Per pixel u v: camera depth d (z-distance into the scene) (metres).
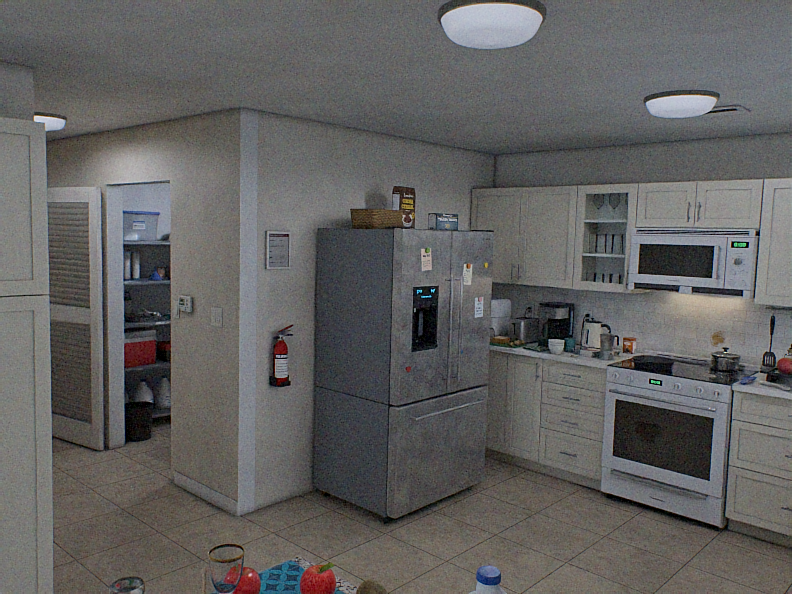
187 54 2.746
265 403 4.189
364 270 4.041
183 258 4.394
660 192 4.518
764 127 4.112
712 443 4.043
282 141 4.119
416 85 3.183
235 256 3.992
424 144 5.082
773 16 2.112
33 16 2.320
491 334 5.281
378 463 4.041
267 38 2.481
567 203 4.983
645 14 2.113
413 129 4.511
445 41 2.452
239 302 3.988
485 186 5.699
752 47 2.446
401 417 3.940
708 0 1.982
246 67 2.931
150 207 6.073
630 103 3.478
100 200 5.056
